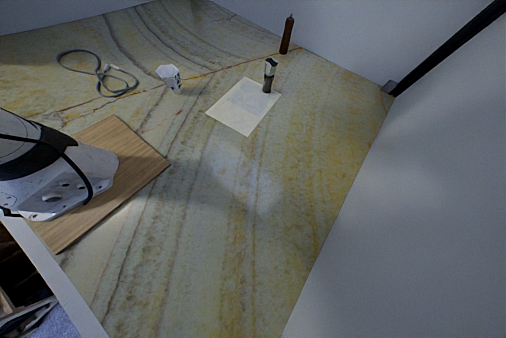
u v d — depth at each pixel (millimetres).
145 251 323
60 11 625
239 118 508
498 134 199
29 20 591
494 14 400
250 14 785
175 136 455
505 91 234
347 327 193
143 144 423
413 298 158
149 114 483
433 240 176
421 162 270
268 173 428
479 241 147
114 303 285
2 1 544
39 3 587
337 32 619
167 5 800
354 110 575
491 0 407
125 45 624
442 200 197
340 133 518
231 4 812
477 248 145
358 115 565
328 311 231
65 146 288
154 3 795
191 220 357
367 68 642
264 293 309
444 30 471
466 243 153
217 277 313
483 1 413
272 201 393
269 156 453
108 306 282
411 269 175
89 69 545
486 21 410
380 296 184
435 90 399
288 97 576
